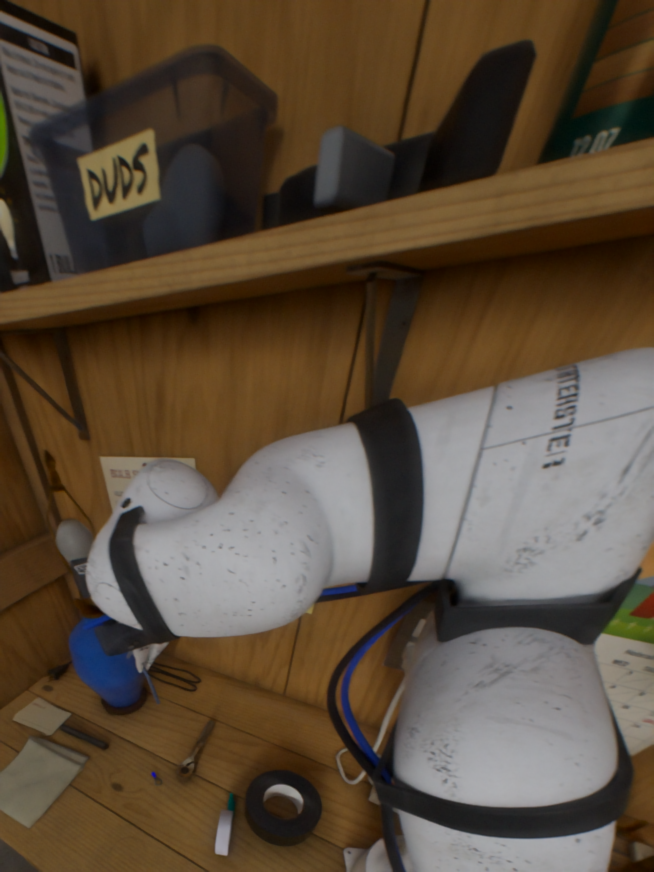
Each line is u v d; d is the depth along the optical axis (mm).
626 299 273
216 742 707
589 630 147
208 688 817
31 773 683
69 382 556
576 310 287
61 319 385
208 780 649
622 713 458
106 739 735
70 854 573
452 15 239
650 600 374
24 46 284
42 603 875
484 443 135
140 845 574
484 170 182
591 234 220
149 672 873
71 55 305
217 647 796
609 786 125
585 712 127
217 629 212
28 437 665
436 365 346
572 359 303
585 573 146
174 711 775
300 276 260
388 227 203
